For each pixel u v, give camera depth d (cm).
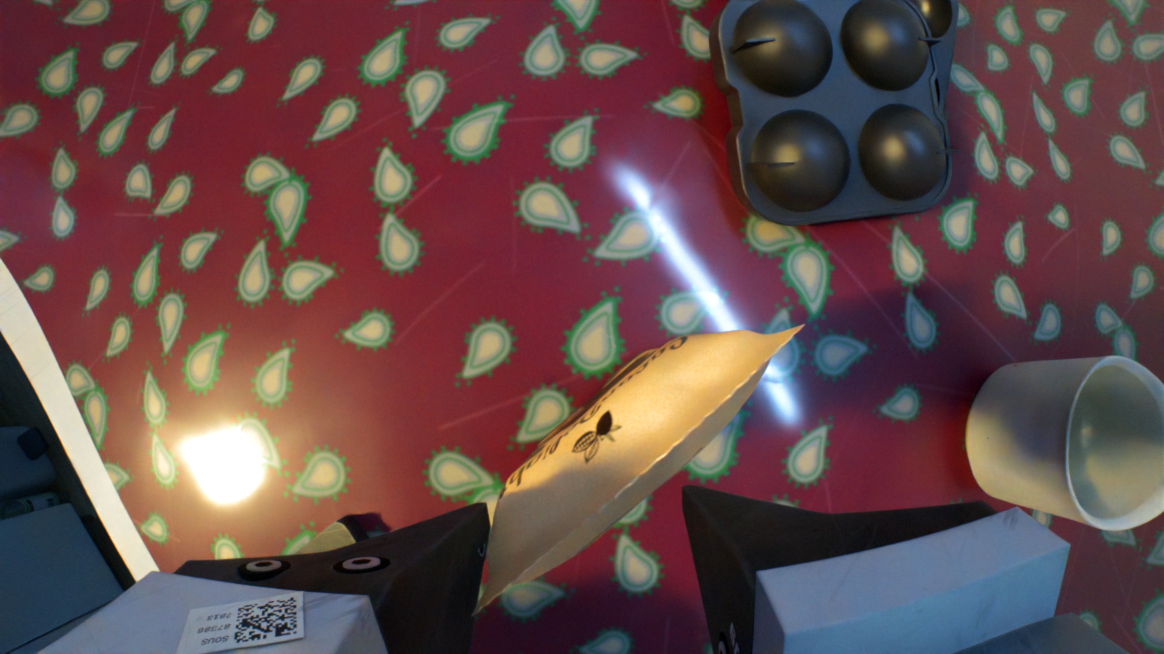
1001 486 23.0
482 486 26.4
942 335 27.4
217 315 26.7
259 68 27.8
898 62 20.5
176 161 27.3
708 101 28.0
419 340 26.8
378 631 5.6
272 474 26.2
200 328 26.6
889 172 22.6
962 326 27.4
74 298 26.6
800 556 6.0
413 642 6.5
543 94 27.8
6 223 26.8
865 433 26.9
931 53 21.6
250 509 26.0
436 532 9.0
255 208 27.2
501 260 27.2
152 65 27.8
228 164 27.3
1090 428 22.0
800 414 26.9
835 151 22.2
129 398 26.2
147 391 26.3
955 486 26.8
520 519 11.0
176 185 27.2
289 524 26.0
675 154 27.7
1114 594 26.4
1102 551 26.6
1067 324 27.6
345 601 5.4
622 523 26.4
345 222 27.2
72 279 26.7
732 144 24.9
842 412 27.0
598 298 27.1
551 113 27.8
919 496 26.7
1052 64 29.1
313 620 5.0
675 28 28.3
